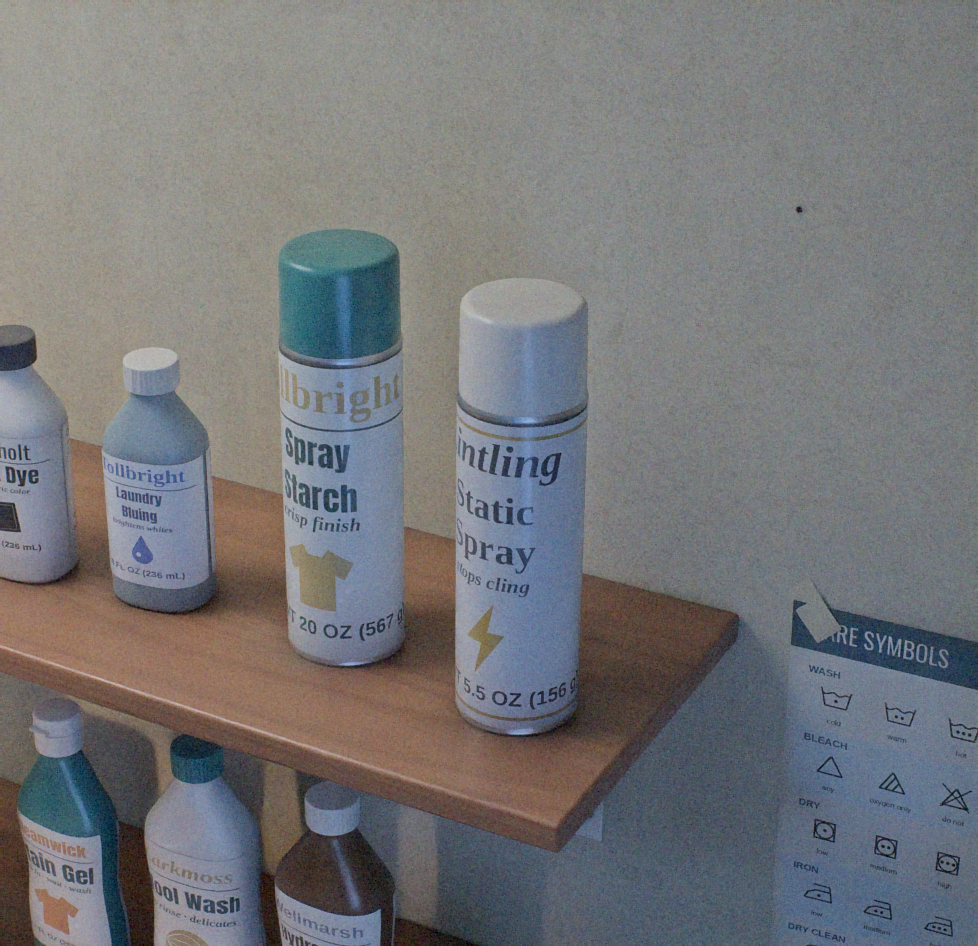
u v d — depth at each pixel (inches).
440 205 50.32
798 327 47.38
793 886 53.54
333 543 47.21
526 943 58.60
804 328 47.32
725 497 50.00
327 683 48.08
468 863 58.35
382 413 46.20
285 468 47.22
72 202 55.36
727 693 52.20
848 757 51.26
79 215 55.43
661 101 46.66
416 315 51.88
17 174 55.84
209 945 54.98
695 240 47.67
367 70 49.73
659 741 53.72
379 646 48.68
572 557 44.98
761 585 50.51
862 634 49.70
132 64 52.71
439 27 48.41
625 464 50.89
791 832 52.92
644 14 46.00
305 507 47.05
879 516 48.34
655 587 51.91
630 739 46.35
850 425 47.76
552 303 43.01
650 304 48.85
